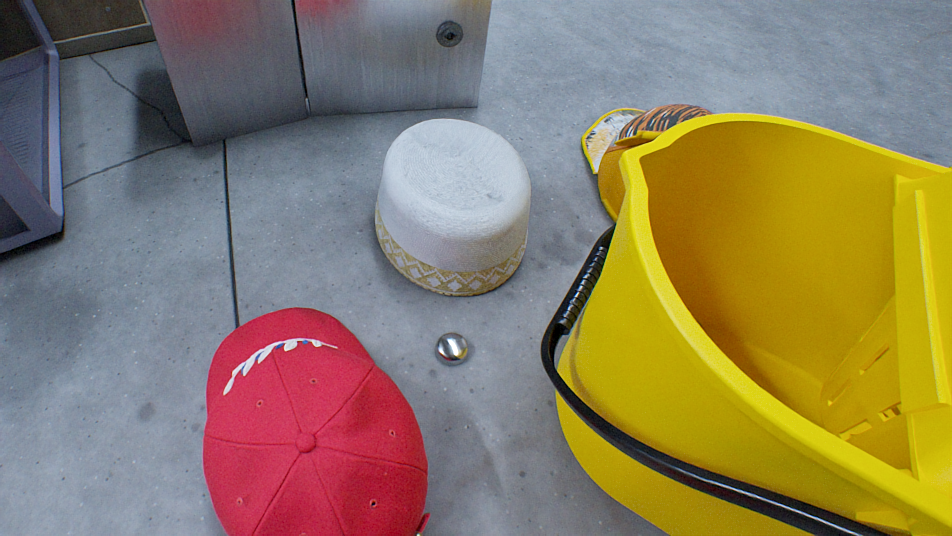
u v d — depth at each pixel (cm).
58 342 48.1
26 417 42.7
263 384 35.3
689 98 77.2
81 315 50.4
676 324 22.5
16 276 53.6
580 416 30.8
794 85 80.7
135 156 67.5
